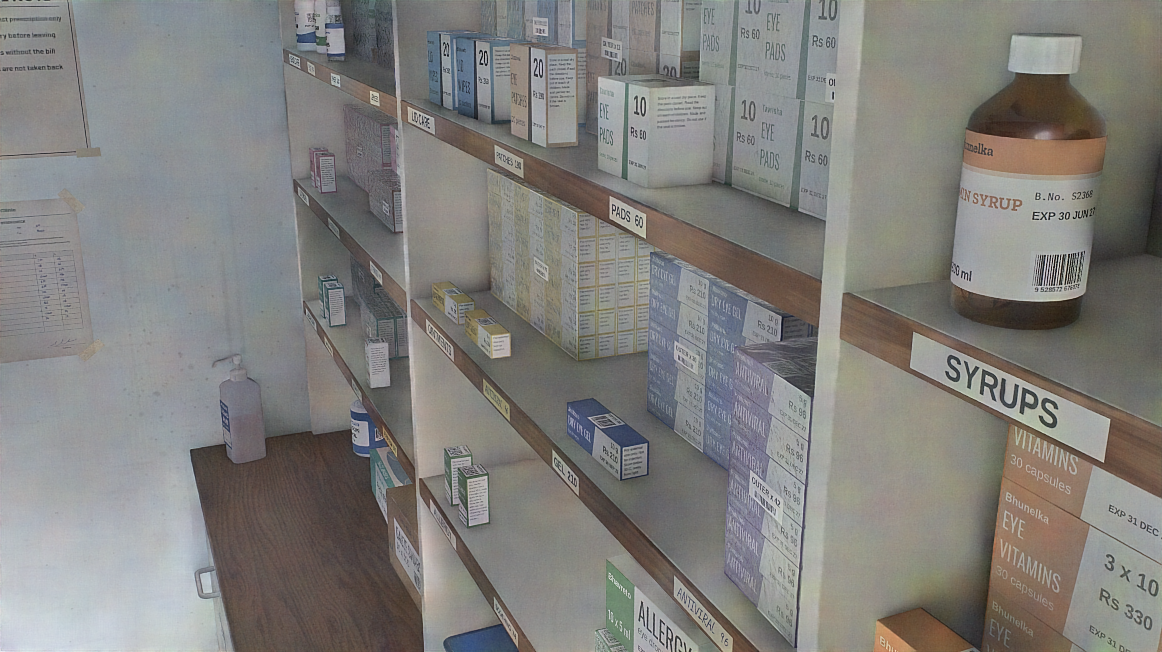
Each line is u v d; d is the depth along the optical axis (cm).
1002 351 46.8
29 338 209.1
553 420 102.1
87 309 211.6
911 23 52.3
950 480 61.7
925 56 53.1
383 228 175.3
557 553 127.5
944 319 51.0
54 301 209.0
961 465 61.7
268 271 222.7
